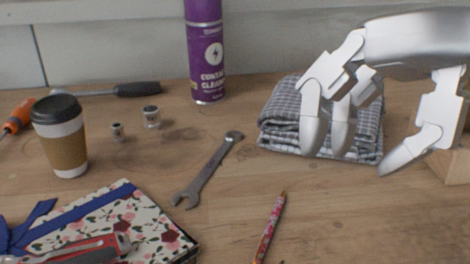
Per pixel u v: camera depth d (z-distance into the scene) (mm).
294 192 567
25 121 725
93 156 650
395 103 775
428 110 297
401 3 856
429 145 297
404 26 281
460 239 488
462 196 552
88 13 797
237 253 478
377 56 290
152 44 864
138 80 900
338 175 596
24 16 787
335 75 310
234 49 890
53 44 842
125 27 841
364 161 614
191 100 804
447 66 291
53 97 581
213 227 514
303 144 326
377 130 590
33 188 587
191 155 647
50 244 476
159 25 846
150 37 857
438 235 494
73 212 520
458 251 473
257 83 863
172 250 464
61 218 511
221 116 749
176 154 650
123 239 463
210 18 709
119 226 498
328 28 889
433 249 476
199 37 723
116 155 651
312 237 496
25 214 541
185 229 512
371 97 362
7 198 569
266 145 649
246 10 828
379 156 603
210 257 474
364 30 301
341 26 890
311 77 321
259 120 625
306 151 326
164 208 545
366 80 354
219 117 746
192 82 779
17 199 567
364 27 321
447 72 291
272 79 878
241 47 889
